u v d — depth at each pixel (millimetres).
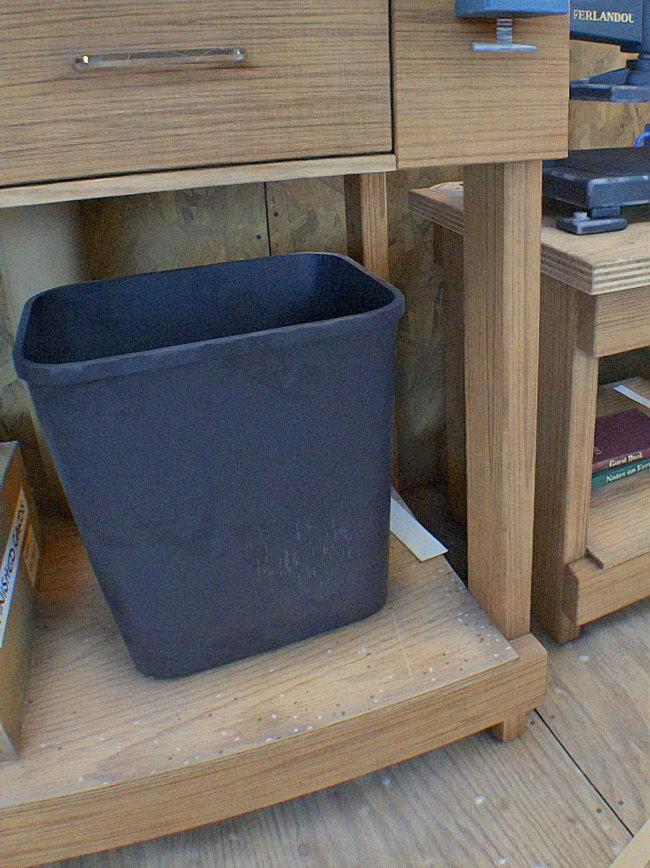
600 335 792
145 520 580
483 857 640
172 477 582
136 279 750
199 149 444
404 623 751
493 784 734
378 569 740
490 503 716
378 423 680
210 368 573
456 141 528
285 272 838
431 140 519
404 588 809
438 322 1303
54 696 604
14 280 802
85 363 514
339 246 1179
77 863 583
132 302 752
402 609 773
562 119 566
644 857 632
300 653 700
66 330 712
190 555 613
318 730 606
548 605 971
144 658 629
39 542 808
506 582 718
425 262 1261
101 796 515
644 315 816
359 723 628
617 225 861
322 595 706
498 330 649
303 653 700
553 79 554
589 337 800
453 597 795
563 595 928
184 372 562
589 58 1314
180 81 428
